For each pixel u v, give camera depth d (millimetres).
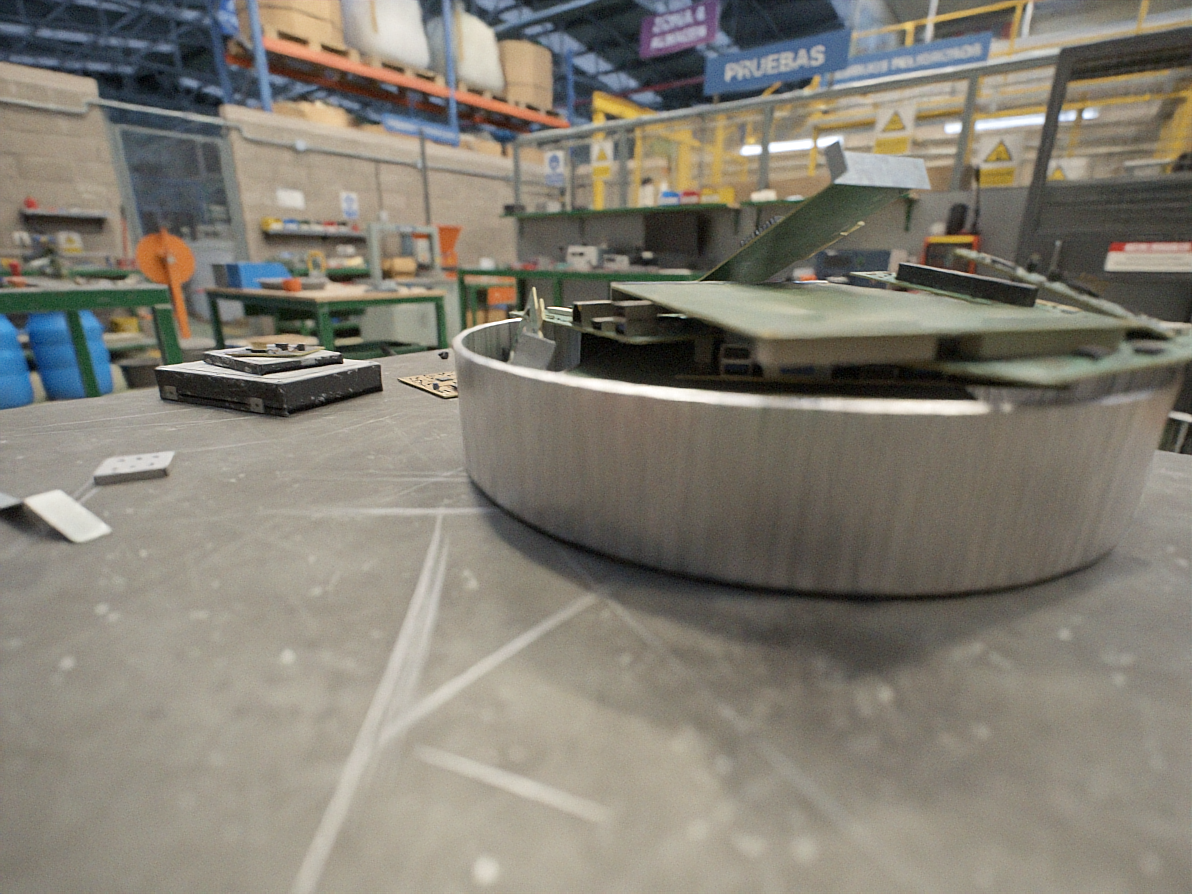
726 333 265
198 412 446
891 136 3415
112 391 4340
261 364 449
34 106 5209
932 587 202
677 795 130
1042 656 177
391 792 130
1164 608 202
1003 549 201
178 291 4517
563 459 229
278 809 126
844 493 191
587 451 220
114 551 235
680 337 275
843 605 202
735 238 4101
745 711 154
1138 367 190
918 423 182
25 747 141
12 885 110
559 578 218
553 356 476
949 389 264
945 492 190
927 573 200
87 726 148
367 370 502
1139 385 283
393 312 5782
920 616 196
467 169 8973
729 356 296
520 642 181
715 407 192
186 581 214
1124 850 118
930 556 198
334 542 244
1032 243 2705
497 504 283
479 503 284
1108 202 2913
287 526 258
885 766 137
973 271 3081
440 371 615
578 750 142
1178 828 123
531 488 247
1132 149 6108
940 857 117
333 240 7551
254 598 204
